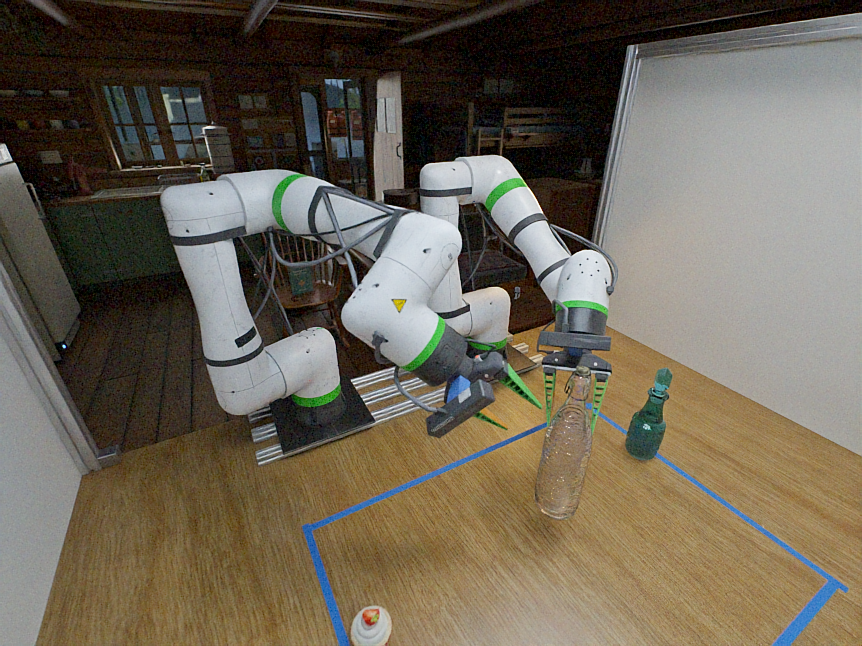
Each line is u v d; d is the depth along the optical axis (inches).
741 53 42.32
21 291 101.27
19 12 71.47
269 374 36.63
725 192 46.57
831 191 38.57
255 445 42.52
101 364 111.77
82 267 150.54
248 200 30.66
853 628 27.30
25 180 150.26
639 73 52.02
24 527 28.48
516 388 26.87
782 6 99.95
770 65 40.46
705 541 32.95
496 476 38.90
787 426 44.92
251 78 169.92
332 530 33.90
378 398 48.67
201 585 29.94
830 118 37.50
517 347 58.14
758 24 124.83
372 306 22.67
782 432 44.08
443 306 45.35
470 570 30.93
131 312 140.72
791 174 40.94
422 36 142.61
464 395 23.25
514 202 41.06
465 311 47.30
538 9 166.55
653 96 51.30
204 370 109.21
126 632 27.20
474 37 196.28
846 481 38.21
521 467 39.87
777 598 29.04
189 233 28.88
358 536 33.42
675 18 121.18
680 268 53.21
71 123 144.18
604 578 30.37
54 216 140.82
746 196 44.83
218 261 30.51
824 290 40.68
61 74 143.49
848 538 33.10
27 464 30.70
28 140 146.61
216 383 34.54
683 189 50.62
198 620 27.87
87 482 38.24
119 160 164.42
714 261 49.30
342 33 174.64
